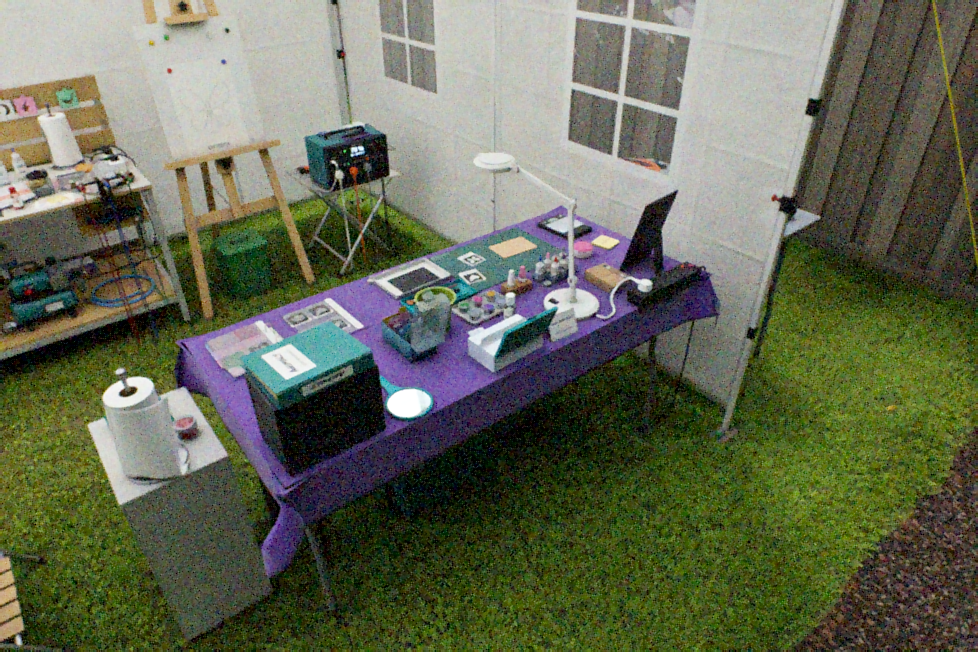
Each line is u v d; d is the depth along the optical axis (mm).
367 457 1527
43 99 2968
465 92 3168
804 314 3316
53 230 3427
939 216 3271
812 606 1949
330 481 1484
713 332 2479
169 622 1924
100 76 3250
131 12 3210
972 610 1933
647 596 1973
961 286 3303
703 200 2302
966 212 3178
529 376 1797
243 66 3040
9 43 2957
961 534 2164
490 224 3402
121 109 3378
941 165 3182
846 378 2855
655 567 2078
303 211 4388
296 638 1885
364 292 2087
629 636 1887
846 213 3648
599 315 1945
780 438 2551
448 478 2307
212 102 3002
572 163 2757
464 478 2375
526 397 1834
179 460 1616
